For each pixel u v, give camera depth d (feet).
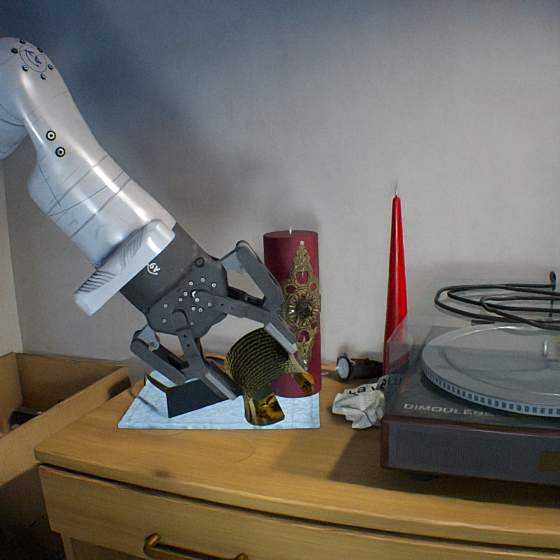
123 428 2.461
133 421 2.495
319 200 3.200
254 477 2.046
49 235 3.896
